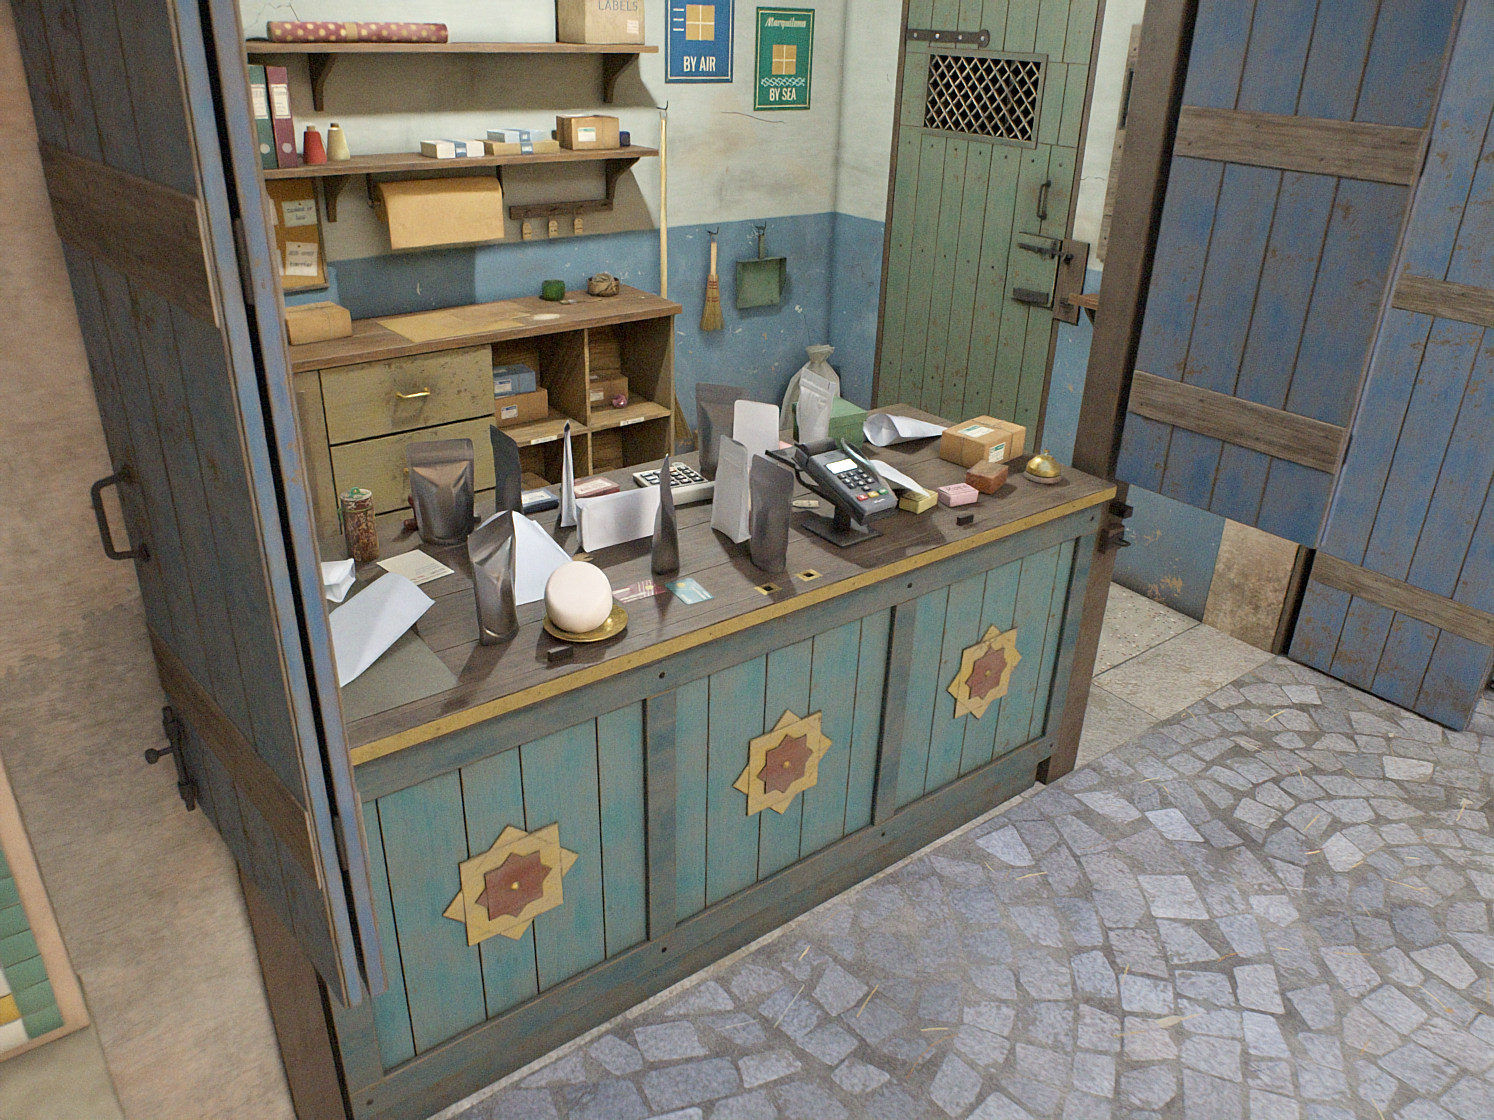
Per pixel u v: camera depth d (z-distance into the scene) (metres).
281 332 0.827
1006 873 2.587
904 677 2.292
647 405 4.078
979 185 3.996
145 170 0.830
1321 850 2.688
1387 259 1.926
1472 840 2.731
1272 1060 2.127
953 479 2.469
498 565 1.739
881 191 4.379
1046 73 3.659
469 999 1.886
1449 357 2.912
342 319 3.334
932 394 4.442
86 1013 1.360
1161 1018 2.215
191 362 0.875
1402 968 2.345
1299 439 2.130
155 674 1.374
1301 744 3.088
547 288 3.820
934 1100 2.032
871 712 2.291
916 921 2.442
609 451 4.352
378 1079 1.805
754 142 4.248
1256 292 2.121
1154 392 2.340
